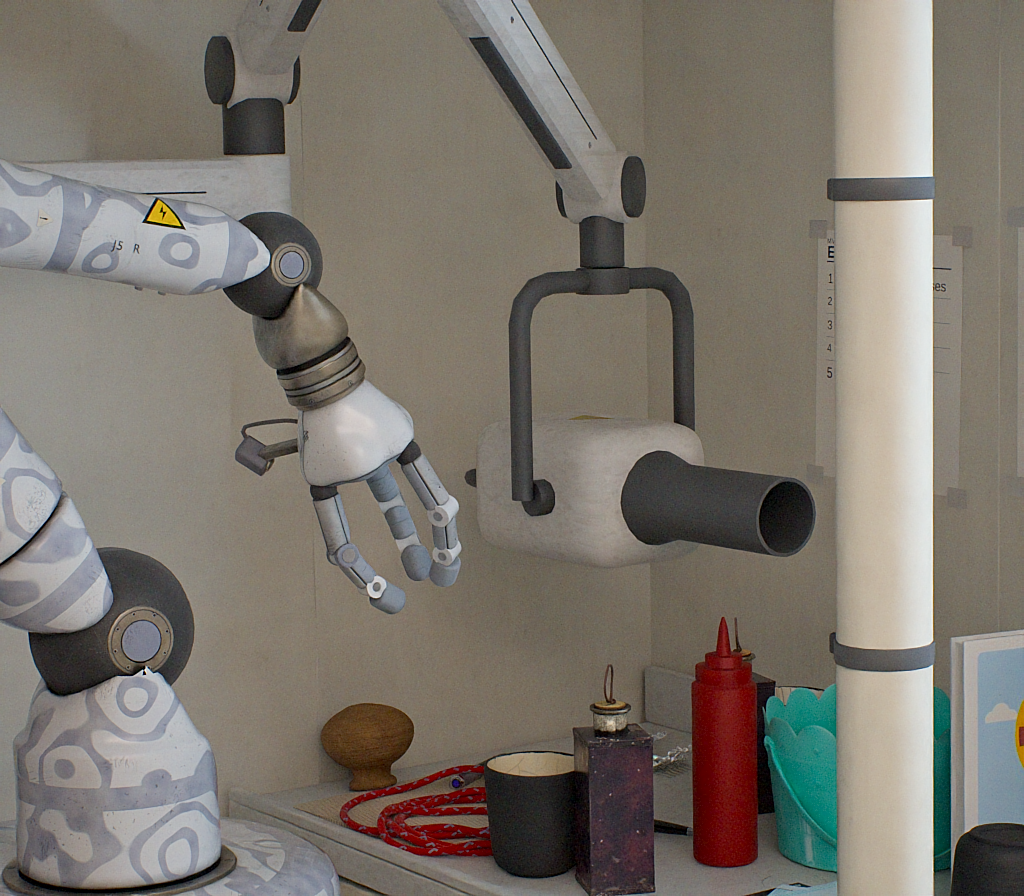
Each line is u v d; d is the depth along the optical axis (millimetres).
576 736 2022
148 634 1644
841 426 1311
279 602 2367
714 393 2526
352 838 2154
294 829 2235
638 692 2639
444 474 2469
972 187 2213
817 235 2379
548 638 2562
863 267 1289
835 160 1302
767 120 2428
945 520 2273
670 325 2575
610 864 1998
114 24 2219
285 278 1694
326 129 2358
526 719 2553
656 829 2179
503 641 2528
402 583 2449
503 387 2503
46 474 1624
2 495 1595
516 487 2139
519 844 2041
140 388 2262
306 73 2340
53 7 2183
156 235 1647
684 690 2570
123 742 1636
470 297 2471
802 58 2380
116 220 1633
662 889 2017
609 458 2112
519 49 1897
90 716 1635
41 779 1642
